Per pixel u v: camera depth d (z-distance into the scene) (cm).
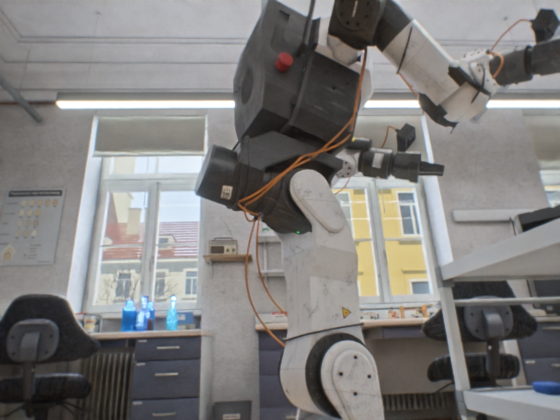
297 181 75.3
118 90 386.3
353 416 63.2
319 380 65.6
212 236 339.8
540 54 88.5
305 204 74.8
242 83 92.3
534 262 90.2
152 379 239.9
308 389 66.0
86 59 369.4
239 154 74.6
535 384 93.0
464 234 352.6
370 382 66.4
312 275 73.8
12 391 192.9
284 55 79.9
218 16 327.3
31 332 185.3
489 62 98.1
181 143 373.4
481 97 80.0
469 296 188.6
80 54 362.9
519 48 92.7
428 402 311.6
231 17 328.9
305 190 75.4
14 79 380.4
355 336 73.5
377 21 74.7
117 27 334.3
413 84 82.1
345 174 107.9
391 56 80.7
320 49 83.7
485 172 375.7
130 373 304.4
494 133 391.7
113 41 349.2
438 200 368.5
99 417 293.9
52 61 370.1
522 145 388.5
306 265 75.4
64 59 368.2
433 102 81.3
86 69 380.0
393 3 77.5
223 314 317.7
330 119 82.5
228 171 73.3
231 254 321.1
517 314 188.0
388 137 387.6
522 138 391.3
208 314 317.1
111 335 245.5
